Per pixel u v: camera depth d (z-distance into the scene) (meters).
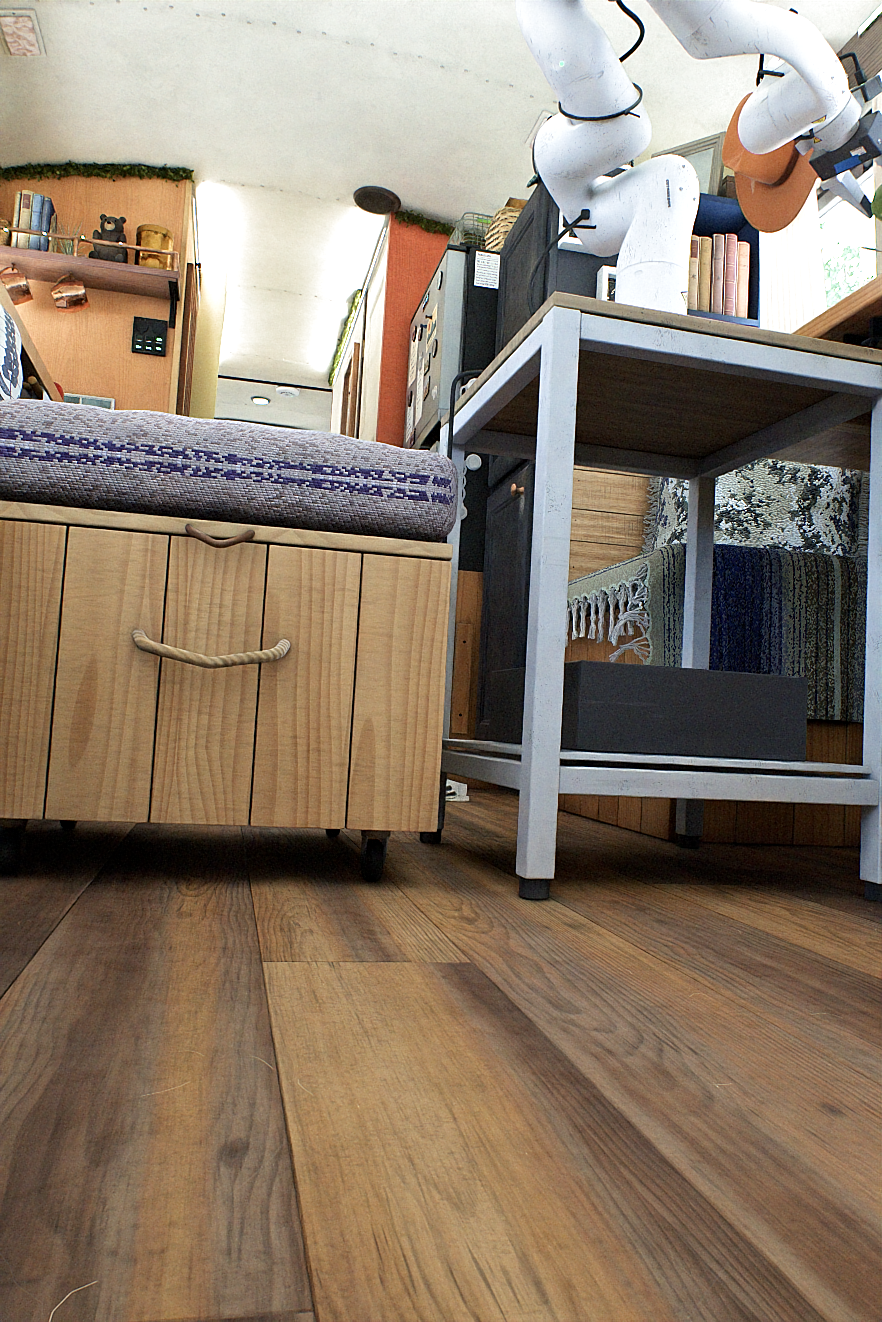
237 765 0.933
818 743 1.621
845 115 1.304
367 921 0.817
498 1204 0.345
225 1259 0.300
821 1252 0.324
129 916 0.784
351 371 3.946
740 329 1.052
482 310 2.724
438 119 2.775
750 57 2.246
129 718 0.914
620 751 1.065
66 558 0.910
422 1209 0.338
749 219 2.308
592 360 1.139
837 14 2.039
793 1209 0.353
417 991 0.613
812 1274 0.310
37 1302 0.273
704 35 1.182
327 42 2.508
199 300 3.697
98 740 0.907
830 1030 0.578
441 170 3.018
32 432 0.902
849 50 2.047
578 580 1.967
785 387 1.190
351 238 3.517
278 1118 0.408
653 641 1.565
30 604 0.900
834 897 1.086
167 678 0.923
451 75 2.584
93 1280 0.285
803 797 1.044
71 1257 0.297
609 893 1.029
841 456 1.777
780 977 0.702
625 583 1.727
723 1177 0.376
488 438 1.423
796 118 1.238
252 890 0.930
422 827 0.969
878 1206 0.359
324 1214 0.331
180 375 3.226
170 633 0.926
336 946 0.721
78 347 3.035
